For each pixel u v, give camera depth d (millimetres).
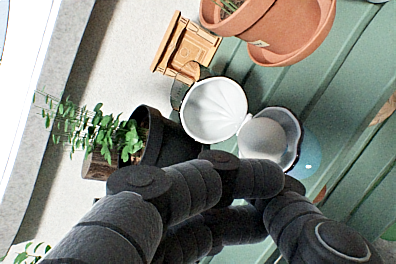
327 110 249
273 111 250
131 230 62
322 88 268
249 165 110
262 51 348
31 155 448
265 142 213
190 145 384
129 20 443
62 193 558
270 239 264
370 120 223
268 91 324
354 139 227
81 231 58
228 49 428
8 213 486
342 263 75
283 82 306
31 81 492
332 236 82
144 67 498
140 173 86
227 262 305
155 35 476
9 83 475
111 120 354
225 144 367
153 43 482
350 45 254
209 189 95
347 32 251
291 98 290
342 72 245
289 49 295
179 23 414
